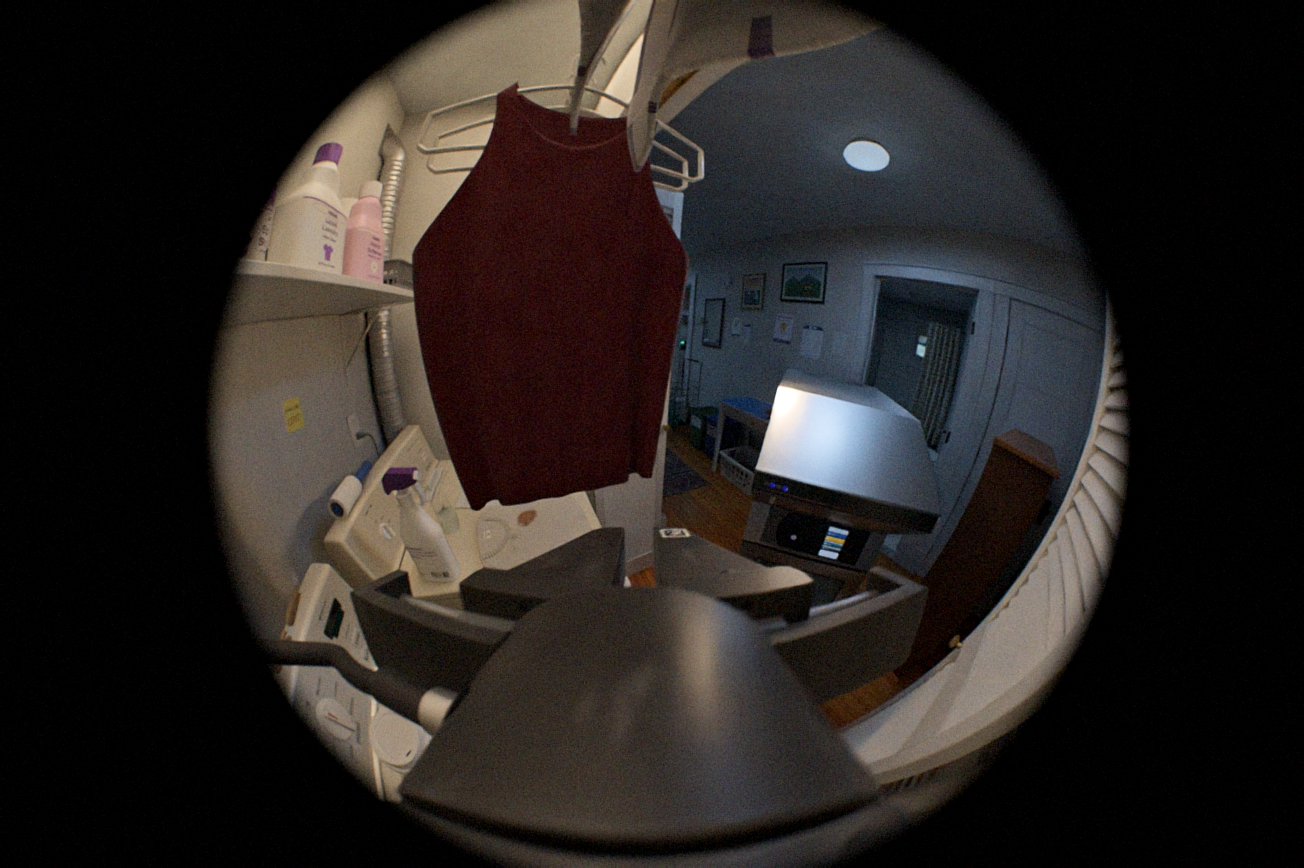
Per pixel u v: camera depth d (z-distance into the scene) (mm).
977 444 1059
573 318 323
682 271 368
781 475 632
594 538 113
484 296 258
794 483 621
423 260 202
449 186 595
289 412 244
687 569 82
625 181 276
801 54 261
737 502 2391
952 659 253
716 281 3120
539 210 247
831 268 1828
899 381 3640
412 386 825
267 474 161
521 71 344
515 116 167
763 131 767
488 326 274
